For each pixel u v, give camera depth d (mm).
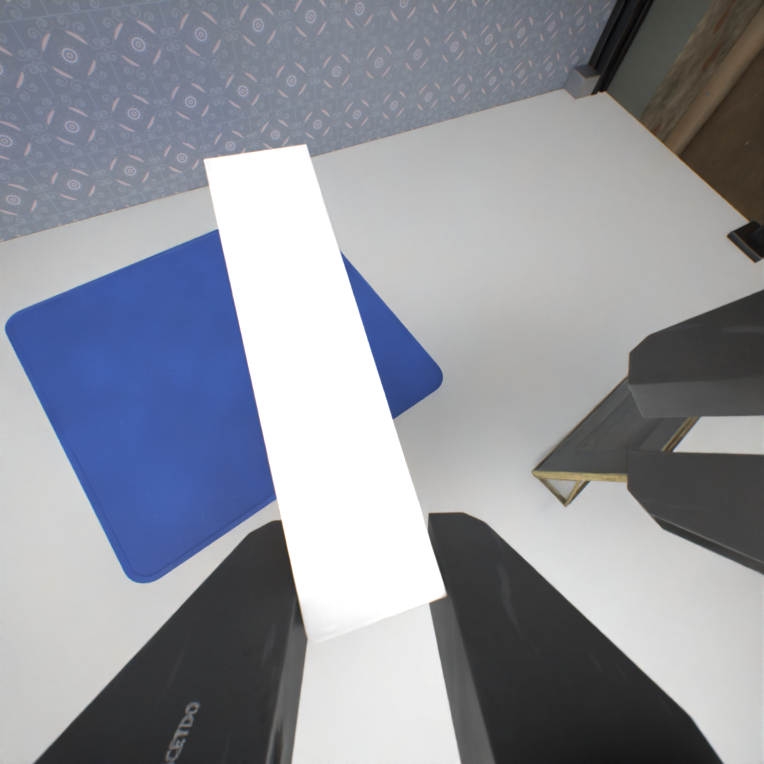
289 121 566
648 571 431
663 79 849
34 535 381
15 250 502
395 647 377
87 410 432
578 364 528
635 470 105
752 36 841
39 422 423
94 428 426
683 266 624
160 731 65
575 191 666
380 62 564
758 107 907
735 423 519
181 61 451
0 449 408
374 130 647
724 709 387
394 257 566
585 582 420
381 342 507
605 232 635
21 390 434
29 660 344
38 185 477
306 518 96
